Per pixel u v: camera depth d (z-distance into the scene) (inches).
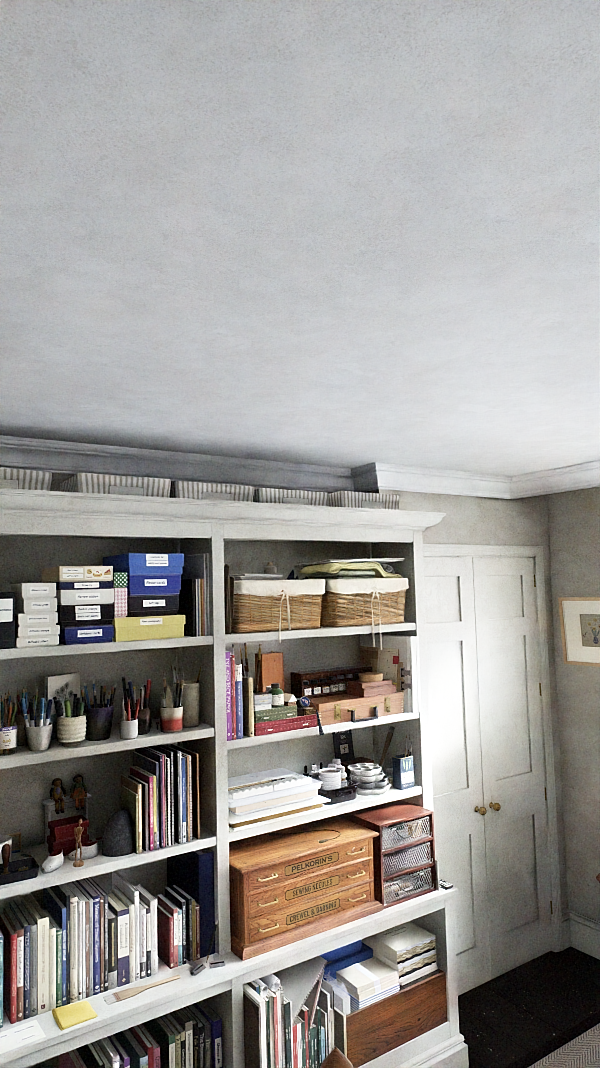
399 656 112.98
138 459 103.80
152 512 87.80
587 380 74.15
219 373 68.49
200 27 26.53
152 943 86.06
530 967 134.90
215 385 72.42
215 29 26.64
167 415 84.08
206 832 92.96
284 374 69.35
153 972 85.84
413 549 114.29
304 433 95.67
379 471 120.62
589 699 140.95
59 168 35.03
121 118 31.48
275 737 97.37
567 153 34.90
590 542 141.46
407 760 110.99
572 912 142.77
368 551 123.71
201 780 96.19
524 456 117.21
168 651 102.06
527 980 130.48
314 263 45.94
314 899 95.75
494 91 30.38
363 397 78.44
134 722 86.77
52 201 37.94
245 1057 86.73
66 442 96.77
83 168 35.08
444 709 129.49
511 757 138.61
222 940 90.43
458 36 27.29
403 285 49.65
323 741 116.00
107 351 61.48
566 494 146.24
